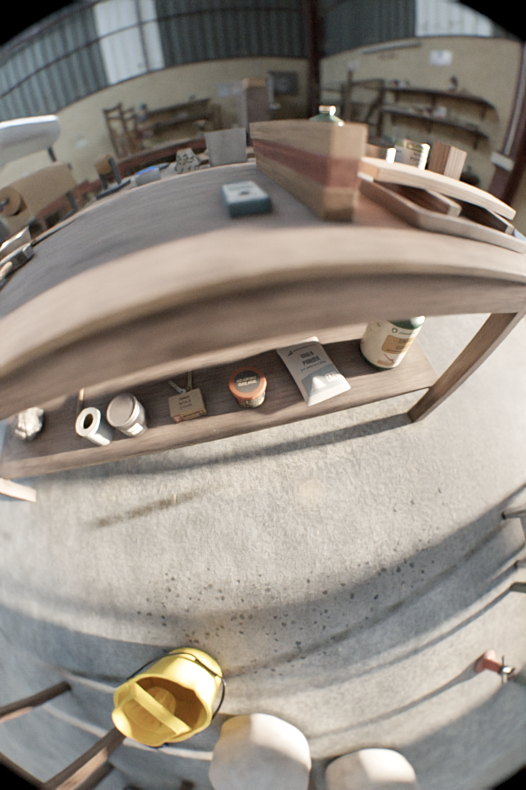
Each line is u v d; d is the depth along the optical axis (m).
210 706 0.343
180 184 0.433
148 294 0.204
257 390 0.698
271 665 0.554
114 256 0.259
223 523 0.814
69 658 0.480
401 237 0.246
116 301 0.205
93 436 0.667
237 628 0.632
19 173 1.738
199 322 0.263
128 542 0.778
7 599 0.557
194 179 0.446
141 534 0.795
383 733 0.306
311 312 0.288
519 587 0.487
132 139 1.689
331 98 1.981
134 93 1.527
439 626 0.546
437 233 0.265
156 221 0.304
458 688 0.350
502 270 0.231
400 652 0.524
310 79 1.791
